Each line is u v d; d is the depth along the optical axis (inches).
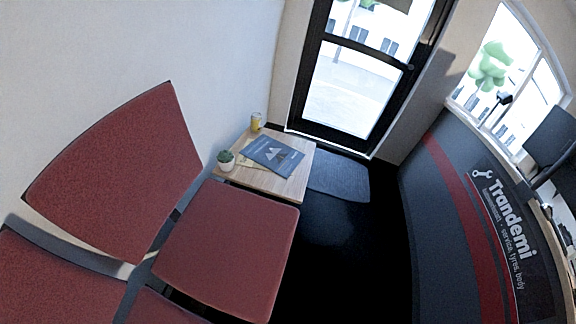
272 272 17.51
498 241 14.13
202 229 19.15
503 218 14.49
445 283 22.16
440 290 22.44
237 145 32.95
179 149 16.85
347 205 47.95
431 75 33.52
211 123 27.13
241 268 17.10
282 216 22.95
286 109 58.23
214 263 16.71
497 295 9.71
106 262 9.97
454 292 18.79
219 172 27.54
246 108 40.01
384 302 29.26
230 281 15.76
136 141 10.83
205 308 14.36
